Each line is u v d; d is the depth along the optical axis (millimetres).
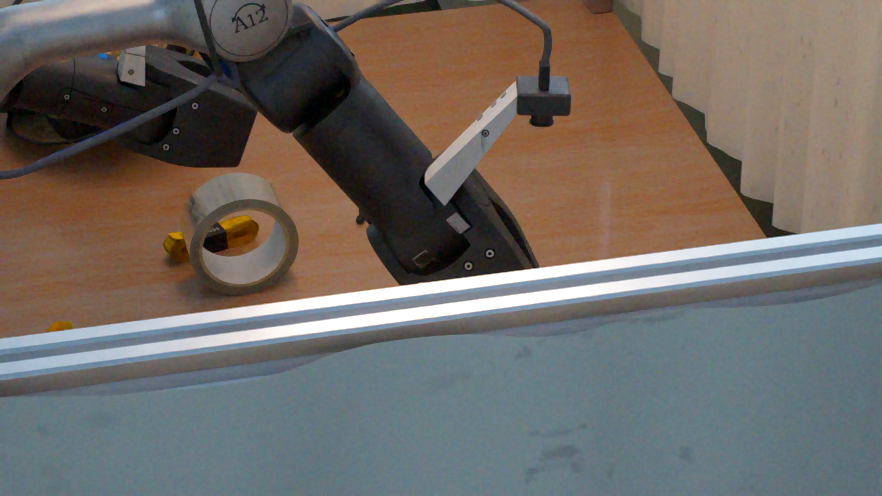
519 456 836
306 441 814
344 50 1282
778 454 865
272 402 793
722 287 842
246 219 1932
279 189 2030
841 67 1735
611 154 2076
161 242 1944
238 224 1924
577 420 830
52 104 1663
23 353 810
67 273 1898
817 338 835
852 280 854
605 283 840
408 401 824
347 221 1970
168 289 1868
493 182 2031
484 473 844
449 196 1311
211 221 1804
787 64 1844
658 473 867
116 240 1950
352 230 1954
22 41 1194
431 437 835
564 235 1935
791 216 1920
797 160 1885
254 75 1273
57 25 1201
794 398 850
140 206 2007
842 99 1749
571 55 2287
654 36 2293
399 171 1311
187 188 2037
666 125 2130
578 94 2199
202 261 1824
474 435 834
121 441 789
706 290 841
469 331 827
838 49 1730
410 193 1316
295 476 820
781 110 1878
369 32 2356
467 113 2167
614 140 2103
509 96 1288
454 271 1340
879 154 1646
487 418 829
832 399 859
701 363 835
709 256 857
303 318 829
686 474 867
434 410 828
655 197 1995
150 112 1236
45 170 2079
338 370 803
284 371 821
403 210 1320
